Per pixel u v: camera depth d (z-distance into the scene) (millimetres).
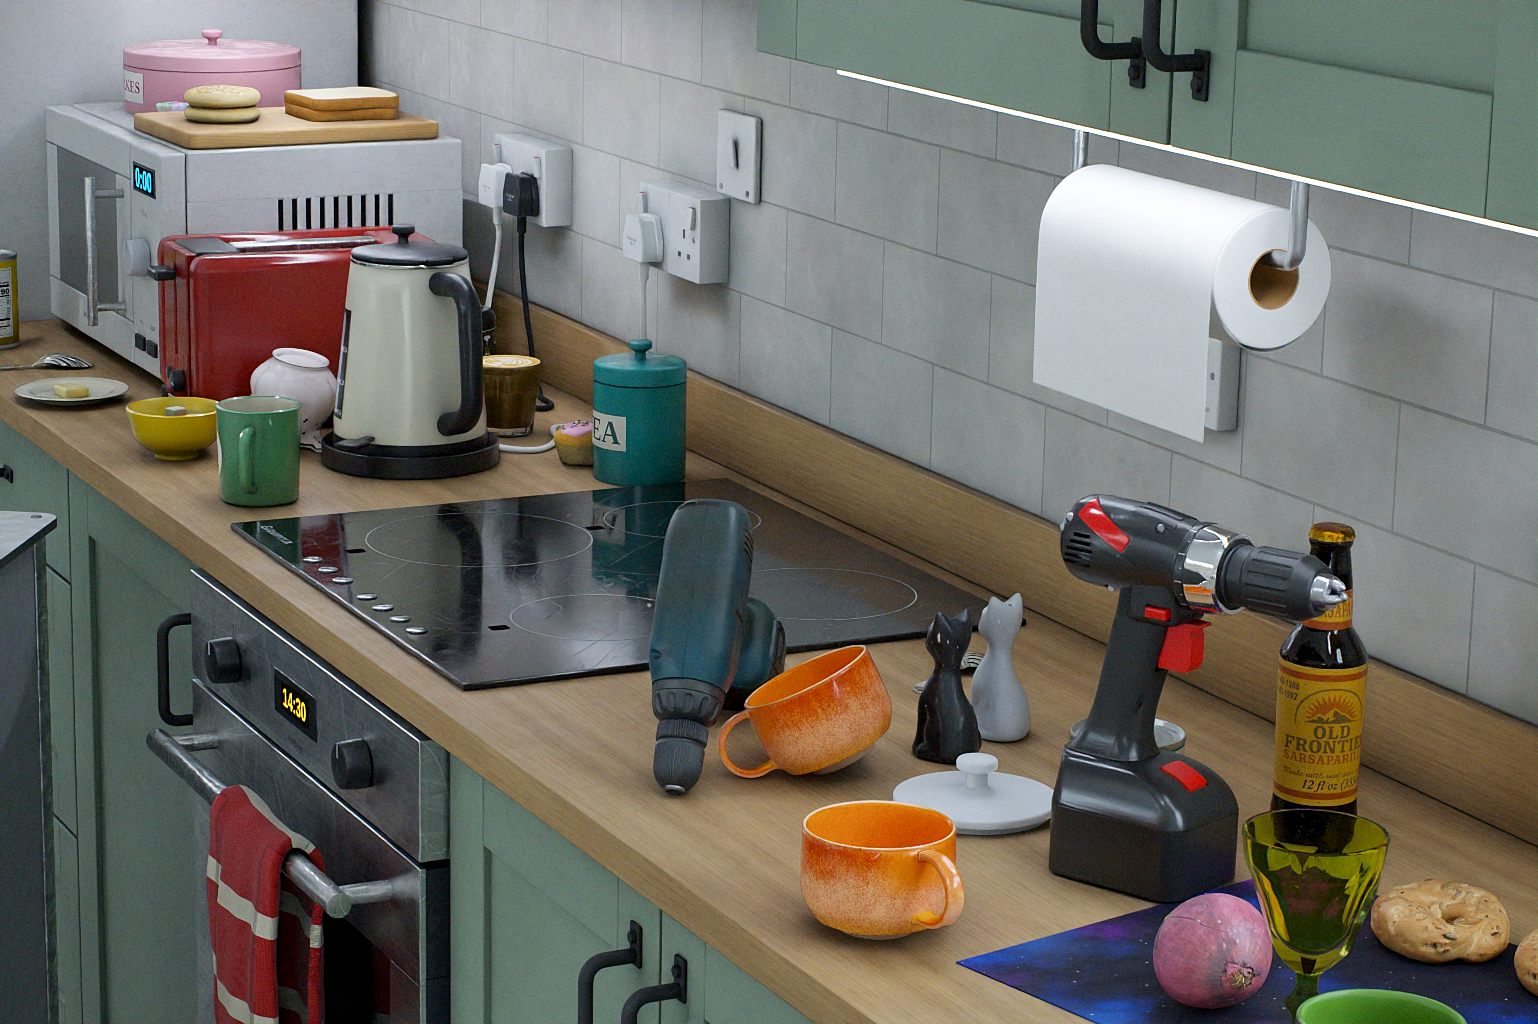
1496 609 2537
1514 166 1975
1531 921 2349
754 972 2299
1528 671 2510
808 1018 2234
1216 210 2417
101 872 3817
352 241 3819
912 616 3051
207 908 3372
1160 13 2216
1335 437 2695
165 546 3476
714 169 3626
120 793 3727
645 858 2441
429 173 4018
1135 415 2483
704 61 3625
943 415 3240
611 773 2623
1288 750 2456
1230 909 2153
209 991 3390
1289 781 2460
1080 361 2543
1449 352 2560
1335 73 2118
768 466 3542
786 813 2540
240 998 3018
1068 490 3053
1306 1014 1941
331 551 3234
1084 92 2373
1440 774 2590
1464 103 2010
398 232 3579
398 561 3203
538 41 4006
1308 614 2291
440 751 2822
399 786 2862
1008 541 3126
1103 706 2401
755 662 2727
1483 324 2522
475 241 4230
